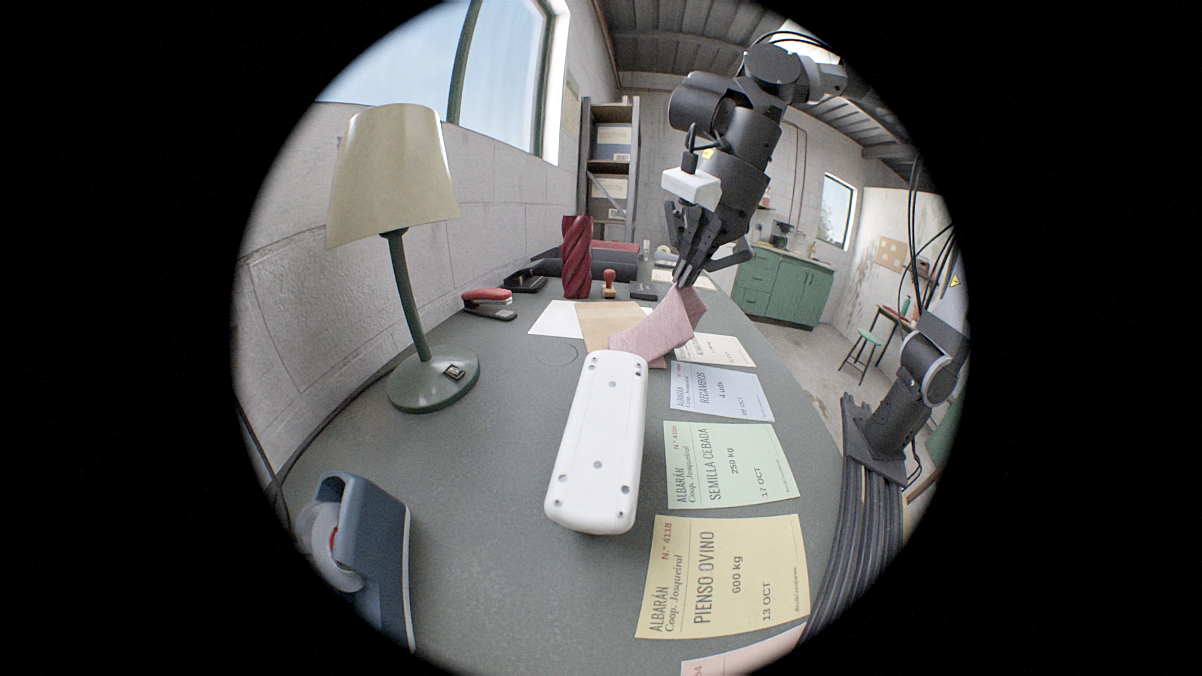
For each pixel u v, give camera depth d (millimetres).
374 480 138
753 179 155
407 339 362
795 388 297
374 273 265
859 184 1538
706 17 562
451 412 239
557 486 113
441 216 173
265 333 88
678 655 50
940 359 65
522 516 151
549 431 234
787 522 128
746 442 218
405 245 318
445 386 252
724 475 186
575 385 301
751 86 106
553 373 320
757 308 2295
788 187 1984
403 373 251
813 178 1799
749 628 55
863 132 949
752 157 146
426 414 229
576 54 683
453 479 168
